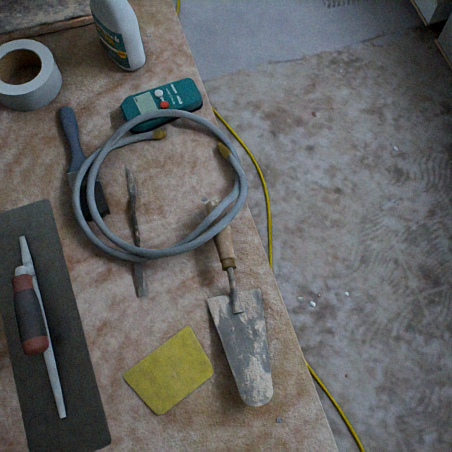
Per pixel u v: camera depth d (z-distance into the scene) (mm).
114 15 883
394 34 2077
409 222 1772
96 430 758
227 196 845
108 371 790
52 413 766
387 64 2021
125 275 846
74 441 752
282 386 782
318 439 754
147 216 885
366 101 1957
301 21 2101
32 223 880
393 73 2005
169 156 929
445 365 1595
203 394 777
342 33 2078
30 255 855
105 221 882
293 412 768
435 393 1564
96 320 819
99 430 758
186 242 819
